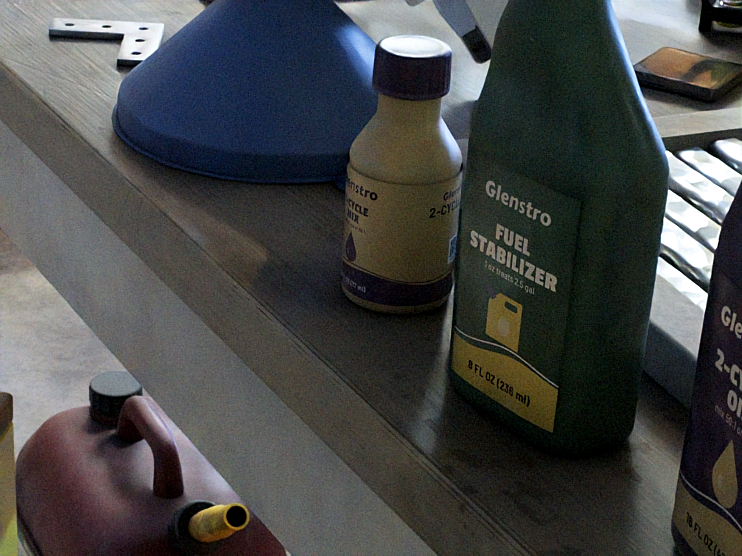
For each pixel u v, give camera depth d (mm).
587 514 596
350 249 709
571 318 601
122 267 910
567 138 583
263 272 741
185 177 822
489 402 641
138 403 1659
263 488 807
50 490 1662
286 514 790
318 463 753
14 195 1038
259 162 819
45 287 2453
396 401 654
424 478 622
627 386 620
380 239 697
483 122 611
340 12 865
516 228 607
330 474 745
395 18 1045
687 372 656
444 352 689
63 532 1619
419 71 673
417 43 687
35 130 907
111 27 990
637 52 1017
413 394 659
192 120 828
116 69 942
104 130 866
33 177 1004
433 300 713
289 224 784
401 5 1067
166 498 1614
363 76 849
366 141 692
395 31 1024
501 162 606
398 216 691
